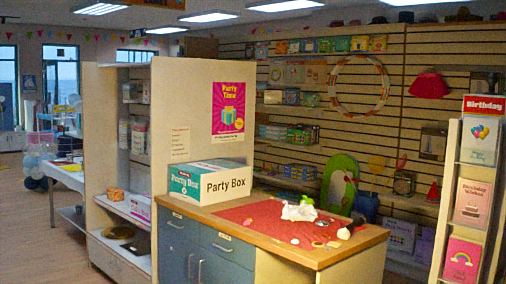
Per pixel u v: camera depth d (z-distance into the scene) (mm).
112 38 10686
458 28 3315
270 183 5197
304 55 4629
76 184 3614
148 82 3275
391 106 3894
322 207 4412
